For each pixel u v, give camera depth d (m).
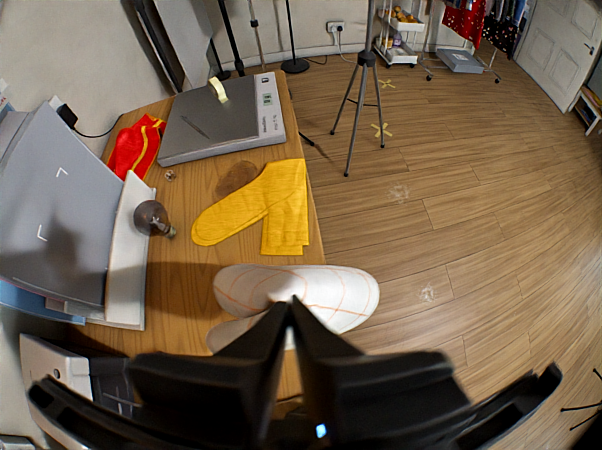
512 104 1.493
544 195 1.019
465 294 0.877
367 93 1.665
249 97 0.555
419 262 1.009
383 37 1.799
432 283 0.944
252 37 1.814
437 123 1.442
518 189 1.089
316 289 0.130
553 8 0.825
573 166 1.055
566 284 0.678
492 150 1.269
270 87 0.574
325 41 1.915
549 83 1.451
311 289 0.127
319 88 1.750
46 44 0.332
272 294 0.107
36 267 0.171
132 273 0.347
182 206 0.457
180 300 0.359
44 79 0.356
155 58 0.989
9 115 0.183
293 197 0.430
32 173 0.187
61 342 0.254
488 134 1.344
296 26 1.766
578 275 0.658
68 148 0.257
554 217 0.922
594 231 0.727
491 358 0.665
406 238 1.081
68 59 0.433
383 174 1.286
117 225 0.337
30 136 0.182
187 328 0.333
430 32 1.785
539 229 0.923
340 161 1.367
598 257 0.615
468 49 1.884
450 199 1.146
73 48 0.445
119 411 0.206
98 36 0.552
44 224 0.199
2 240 0.127
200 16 1.294
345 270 0.189
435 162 1.282
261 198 0.438
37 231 0.185
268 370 0.060
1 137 0.165
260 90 0.572
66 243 0.233
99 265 0.290
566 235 0.830
